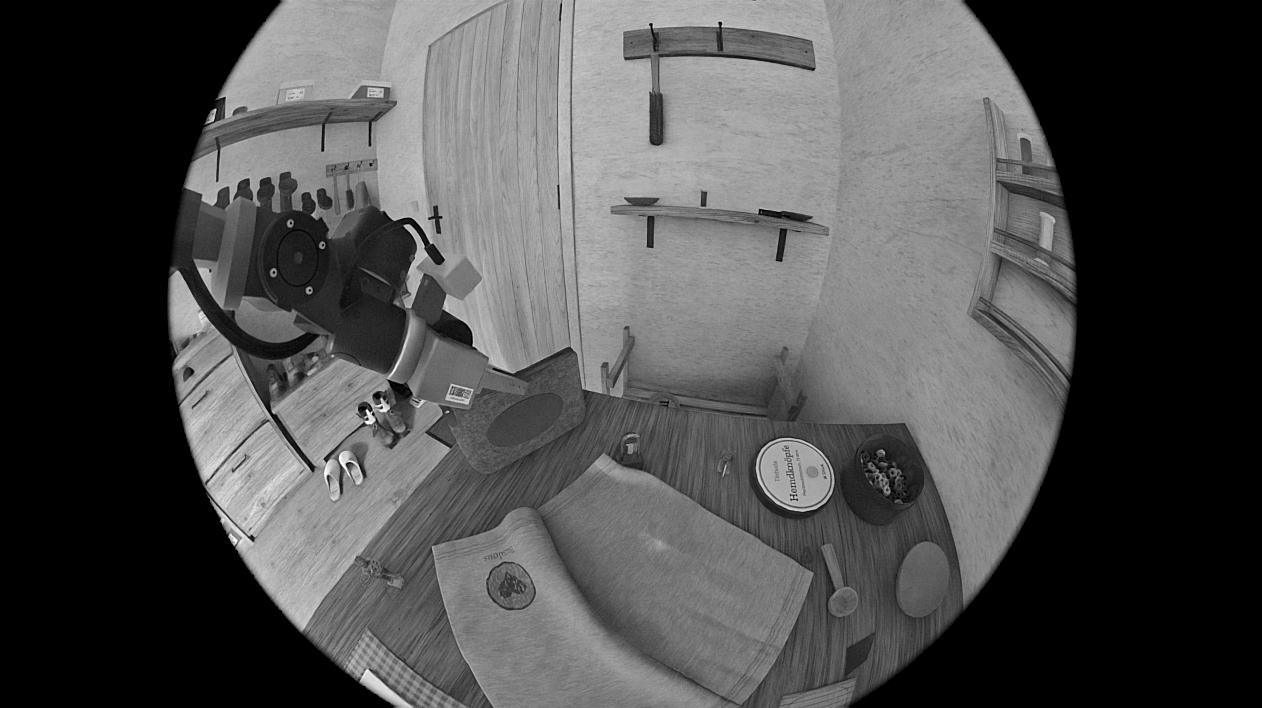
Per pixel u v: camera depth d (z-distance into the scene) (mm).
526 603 132
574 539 203
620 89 688
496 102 804
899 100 240
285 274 59
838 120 520
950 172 169
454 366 172
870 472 209
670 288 916
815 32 402
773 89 555
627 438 255
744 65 548
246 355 356
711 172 726
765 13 430
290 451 459
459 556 160
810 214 675
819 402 645
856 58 323
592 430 352
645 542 202
